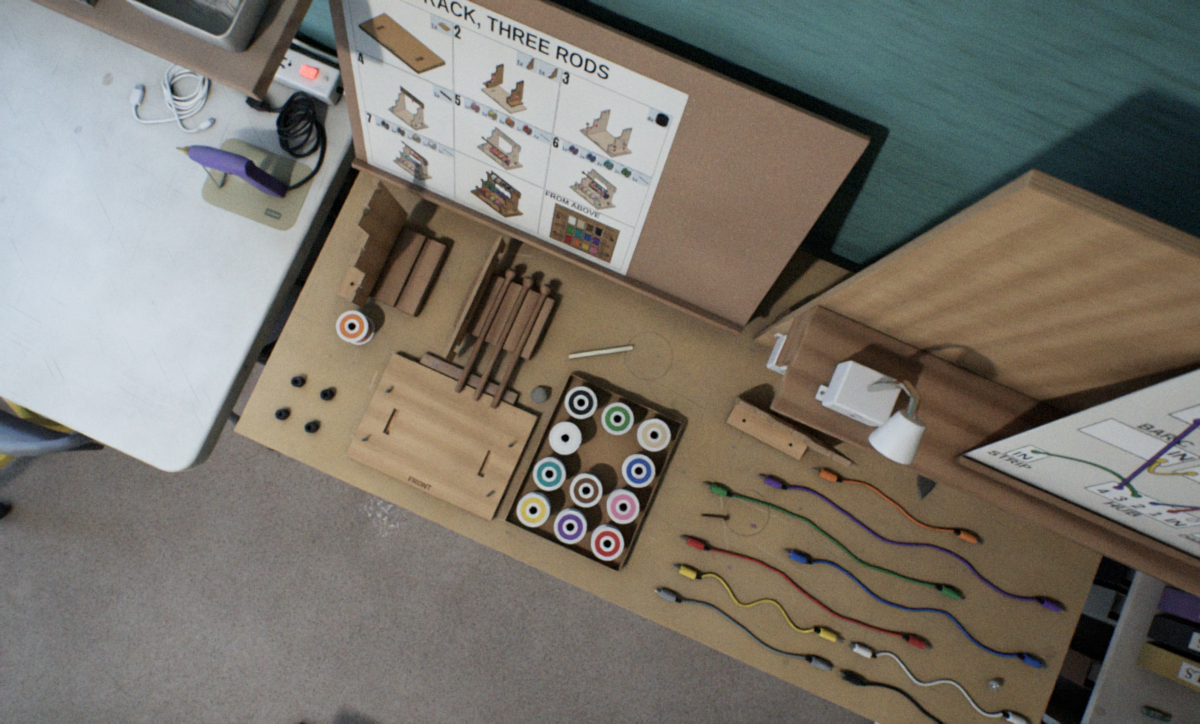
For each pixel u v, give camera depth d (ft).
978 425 2.190
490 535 3.082
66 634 5.578
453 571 5.636
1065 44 1.561
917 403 1.725
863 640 3.051
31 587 5.608
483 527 3.085
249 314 3.361
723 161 2.301
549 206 2.801
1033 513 2.167
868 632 3.054
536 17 2.126
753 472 3.112
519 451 3.076
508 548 3.077
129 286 3.370
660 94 2.181
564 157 2.552
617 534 2.975
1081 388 1.931
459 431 3.082
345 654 5.575
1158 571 2.154
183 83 3.460
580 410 3.020
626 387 3.142
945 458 2.181
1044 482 2.114
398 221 3.058
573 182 2.639
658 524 3.090
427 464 3.069
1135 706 4.206
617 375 3.146
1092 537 2.162
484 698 5.551
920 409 2.194
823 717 5.551
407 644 5.584
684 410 3.134
